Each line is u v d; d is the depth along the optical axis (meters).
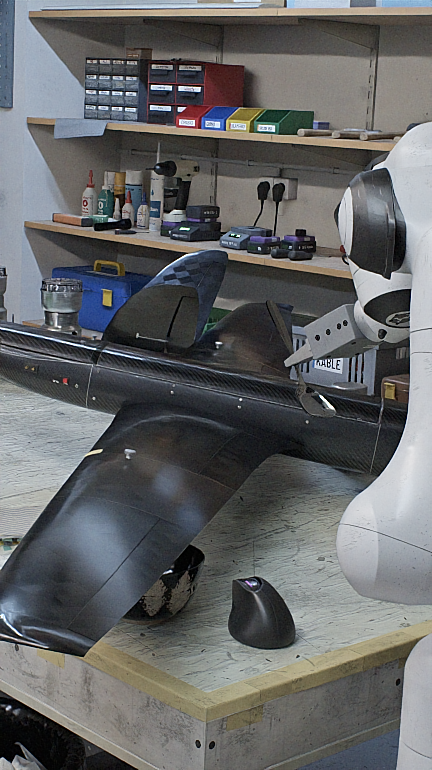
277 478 2.481
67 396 2.366
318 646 1.731
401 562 1.274
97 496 1.774
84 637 1.362
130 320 2.984
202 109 4.891
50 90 5.409
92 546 1.593
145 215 5.315
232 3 4.608
